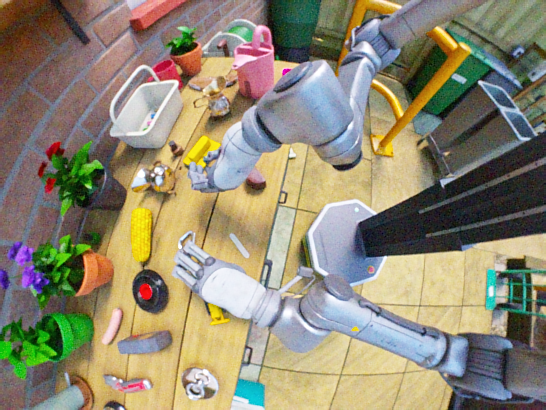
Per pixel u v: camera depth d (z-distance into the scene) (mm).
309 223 1312
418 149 1561
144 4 339
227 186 268
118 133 354
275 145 214
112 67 326
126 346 249
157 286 325
